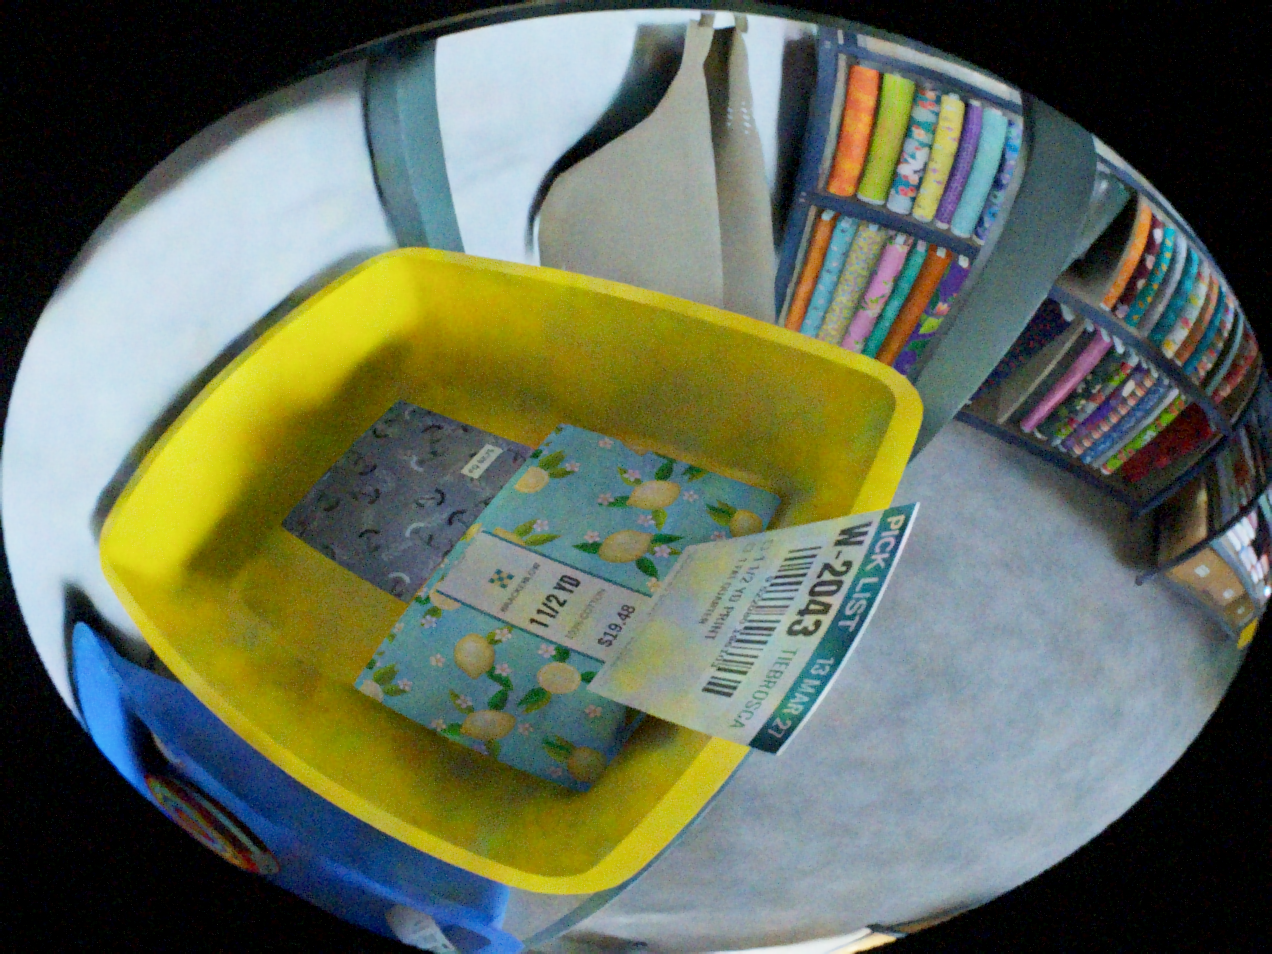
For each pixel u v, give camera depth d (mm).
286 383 286
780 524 333
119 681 138
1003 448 1600
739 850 948
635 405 342
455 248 373
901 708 1164
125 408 210
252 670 208
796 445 311
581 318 293
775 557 219
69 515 175
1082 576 1344
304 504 327
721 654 194
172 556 242
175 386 248
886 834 938
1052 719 1085
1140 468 1302
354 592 307
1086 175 95
